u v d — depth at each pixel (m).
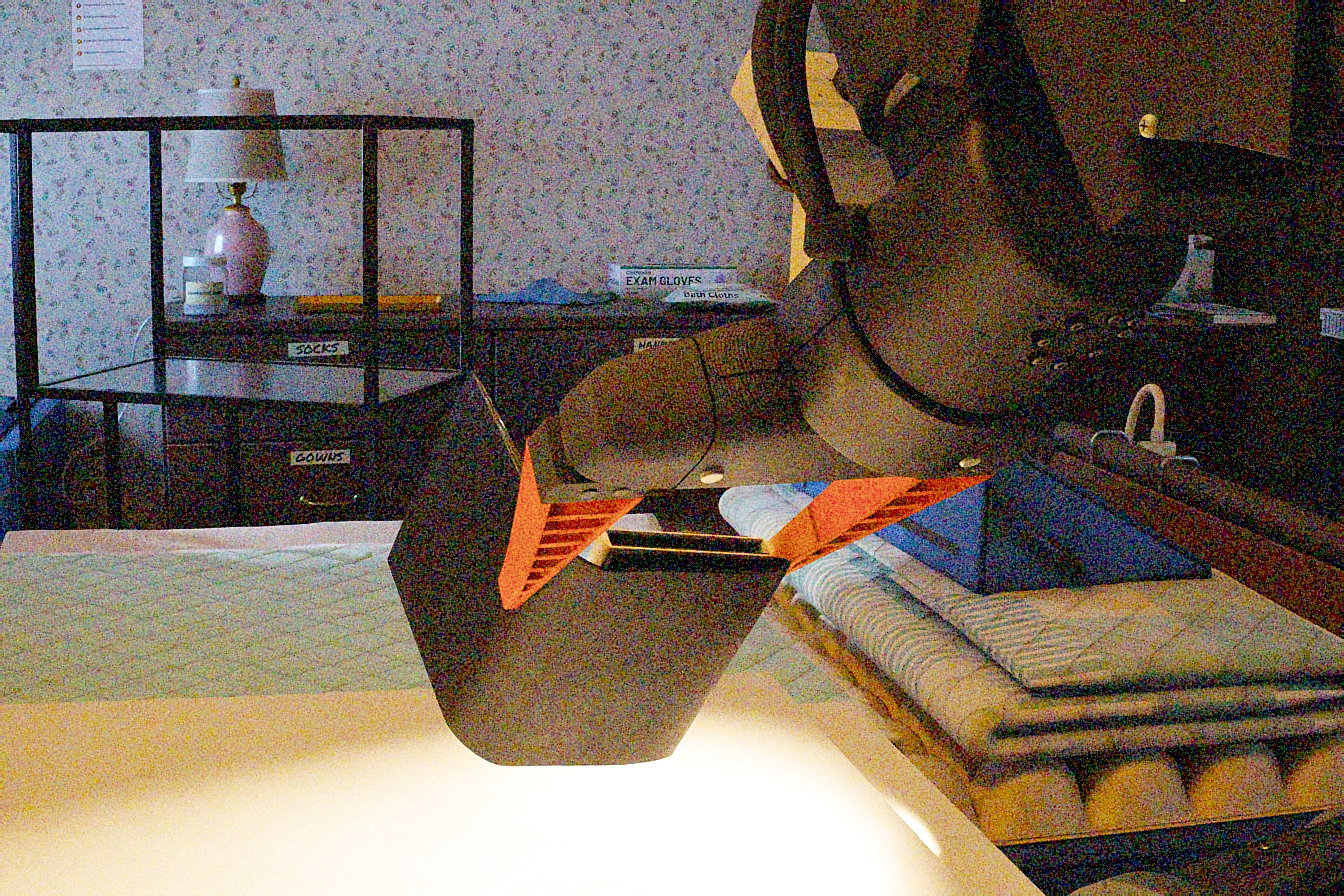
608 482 0.398
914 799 0.766
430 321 2.960
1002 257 0.325
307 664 1.434
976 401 0.362
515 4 3.346
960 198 0.329
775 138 0.366
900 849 0.702
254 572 1.729
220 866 0.666
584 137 3.430
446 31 3.325
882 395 0.366
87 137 3.201
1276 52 0.252
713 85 3.471
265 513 2.961
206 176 3.047
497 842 0.701
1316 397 5.886
